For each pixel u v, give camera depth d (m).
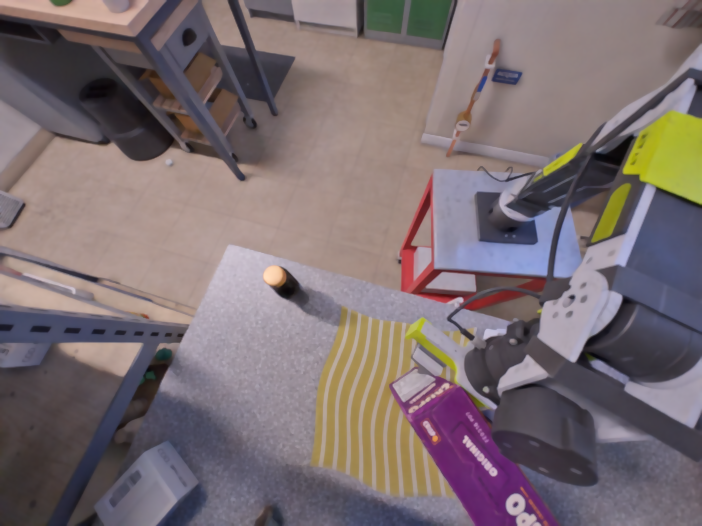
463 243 0.644
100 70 1.677
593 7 0.936
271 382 0.454
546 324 0.197
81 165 1.785
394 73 1.972
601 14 0.946
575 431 0.161
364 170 1.680
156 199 1.666
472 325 0.473
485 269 0.620
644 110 0.234
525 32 1.055
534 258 0.624
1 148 1.662
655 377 0.160
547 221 0.656
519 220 0.576
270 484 0.404
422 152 1.710
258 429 0.430
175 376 0.463
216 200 1.646
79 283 0.958
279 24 2.229
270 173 1.700
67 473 0.421
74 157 1.812
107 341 0.414
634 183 0.195
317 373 0.456
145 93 1.363
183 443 0.428
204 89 1.408
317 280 0.513
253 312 0.497
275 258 0.533
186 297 1.437
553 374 0.161
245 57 2.095
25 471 0.424
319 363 0.461
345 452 0.413
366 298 0.497
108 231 1.599
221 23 2.266
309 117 1.854
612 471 0.393
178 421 0.439
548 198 0.462
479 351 0.270
